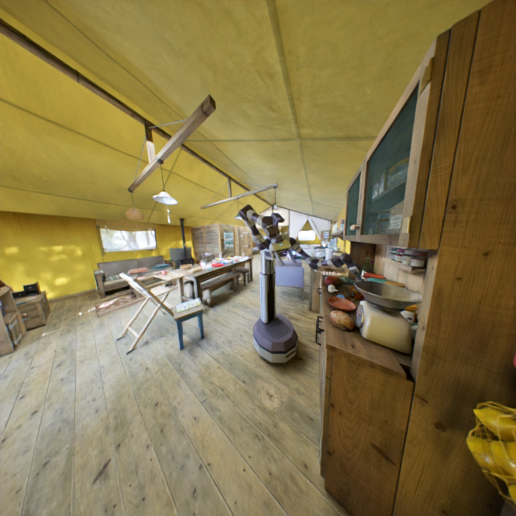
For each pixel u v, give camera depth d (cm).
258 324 137.1
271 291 136.2
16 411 88.1
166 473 62.4
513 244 24.8
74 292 281.5
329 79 66.1
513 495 22.7
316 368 109.6
